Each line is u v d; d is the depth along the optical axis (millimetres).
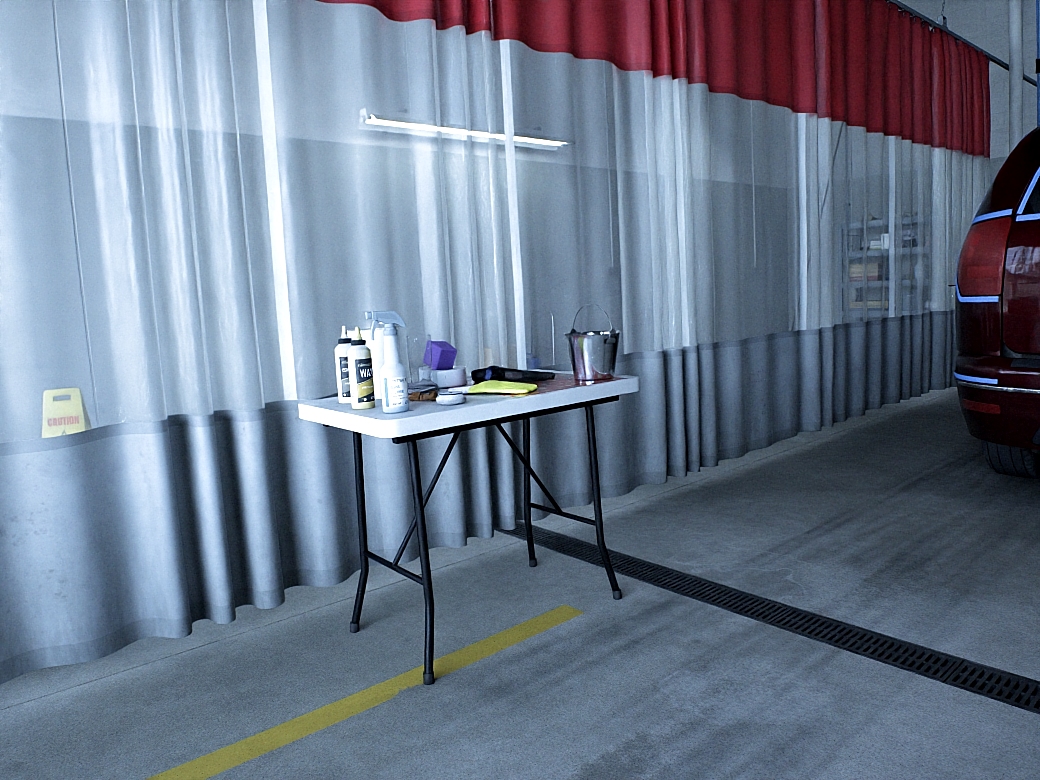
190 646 2189
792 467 3936
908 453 4086
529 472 2392
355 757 1609
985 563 2469
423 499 2130
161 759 1624
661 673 1902
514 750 1608
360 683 1932
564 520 3248
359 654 2096
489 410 1920
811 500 3324
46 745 1687
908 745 1528
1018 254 2695
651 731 1649
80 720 1794
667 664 1946
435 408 1876
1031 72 8540
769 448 4419
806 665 1891
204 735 1715
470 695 1847
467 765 1563
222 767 1589
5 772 1583
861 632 2050
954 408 5358
